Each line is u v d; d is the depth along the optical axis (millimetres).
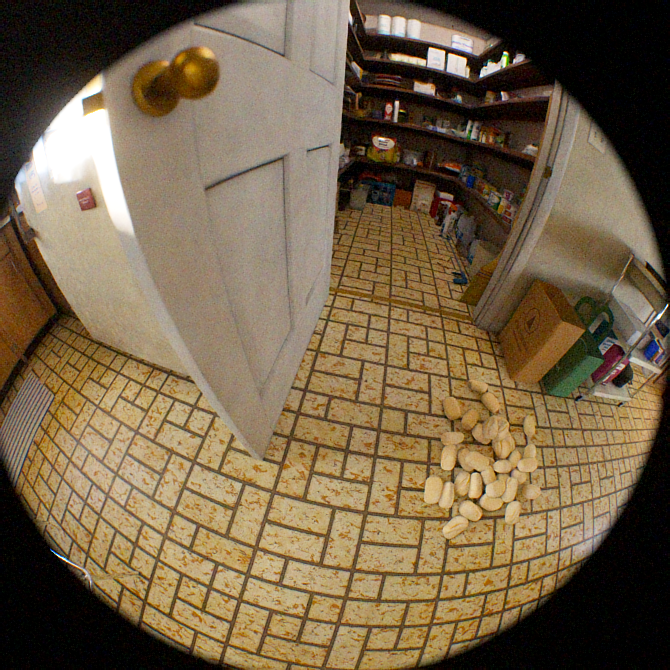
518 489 651
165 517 569
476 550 522
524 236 808
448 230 2177
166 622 291
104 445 688
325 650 310
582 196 546
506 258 956
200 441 779
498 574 435
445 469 719
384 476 737
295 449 794
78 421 722
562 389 887
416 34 948
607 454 642
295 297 736
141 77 84
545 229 740
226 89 186
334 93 525
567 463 678
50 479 495
